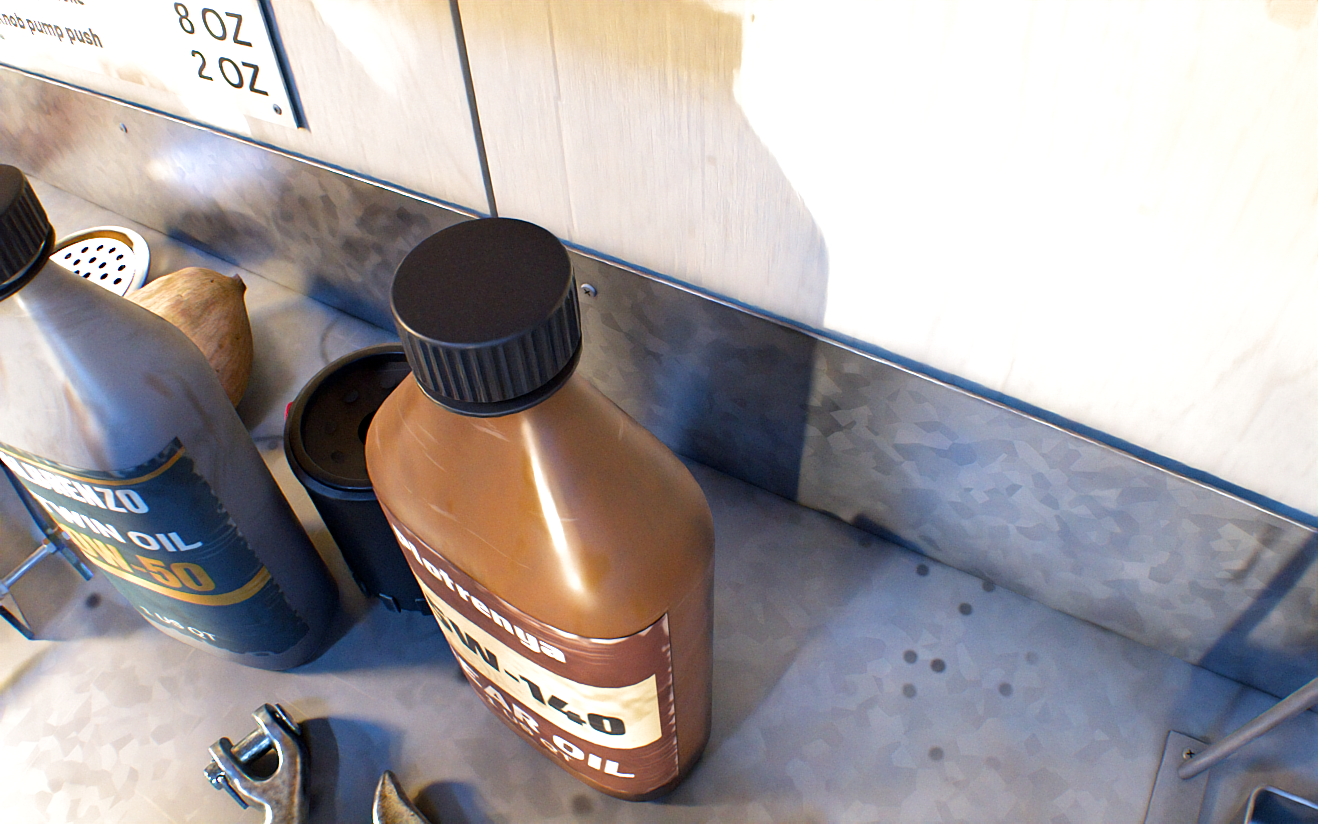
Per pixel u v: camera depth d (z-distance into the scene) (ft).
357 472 1.143
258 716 1.173
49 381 0.849
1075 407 1.062
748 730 1.228
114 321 0.883
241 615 1.147
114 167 1.818
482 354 0.635
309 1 1.199
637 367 1.399
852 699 1.248
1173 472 1.022
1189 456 1.019
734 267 1.185
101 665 1.295
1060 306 0.975
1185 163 0.785
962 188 0.936
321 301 1.753
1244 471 0.989
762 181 1.063
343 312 1.738
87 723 1.235
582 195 1.227
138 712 1.249
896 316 1.108
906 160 0.947
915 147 0.930
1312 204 0.740
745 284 1.197
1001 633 1.296
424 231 1.419
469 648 1.020
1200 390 0.949
